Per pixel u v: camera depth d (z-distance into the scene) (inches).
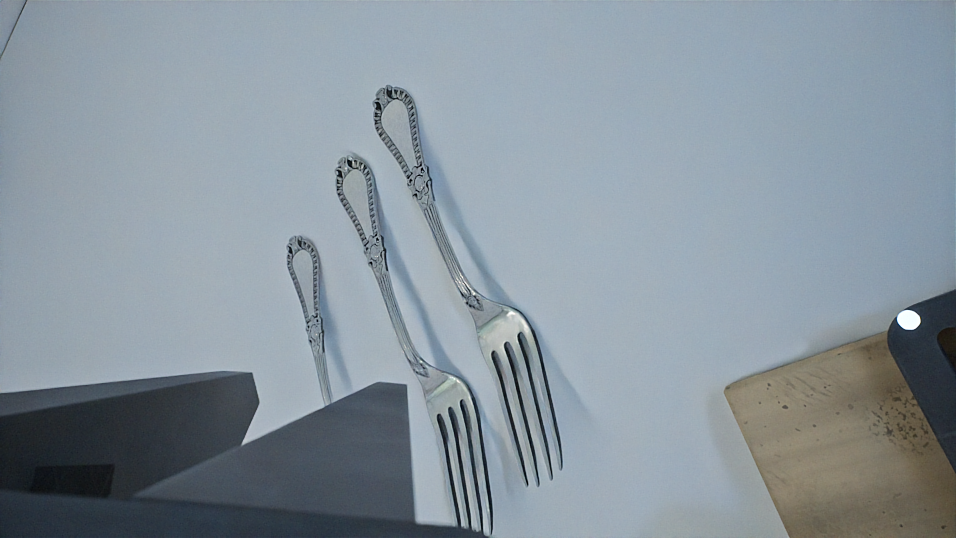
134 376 19.55
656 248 9.06
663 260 9.00
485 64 10.89
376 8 12.54
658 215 9.03
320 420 3.06
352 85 13.02
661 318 9.03
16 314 26.24
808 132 7.82
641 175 9.18
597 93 9.58
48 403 2.97
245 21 15.39
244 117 15.50
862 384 7.06
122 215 19.84
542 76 10.18
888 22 7.28
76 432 3.05
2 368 27.53
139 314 19.25
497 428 10.89
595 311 9.68
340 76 13.25
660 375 9.06
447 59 11.42
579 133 9.79
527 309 10.46
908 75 7.17
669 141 8.91
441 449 11.37
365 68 12.77
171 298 17.98
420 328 11.97
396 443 2.65
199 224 16.94
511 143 10.59
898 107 7.24
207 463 2.02
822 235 7.74
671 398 8.97
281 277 14.69
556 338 10.12
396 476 2.08
